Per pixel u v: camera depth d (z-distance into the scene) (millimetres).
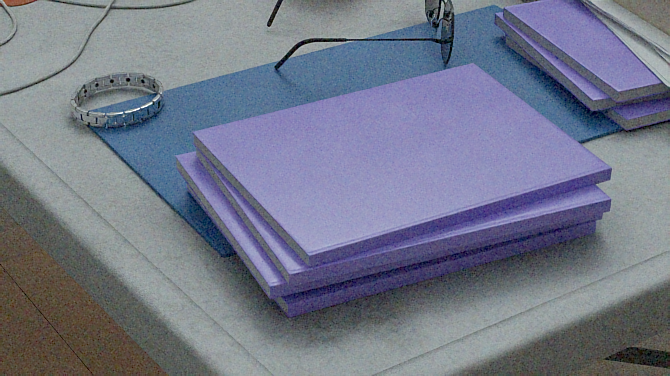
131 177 1151
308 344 979
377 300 1020
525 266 1055
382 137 1103
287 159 1075
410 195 1040
